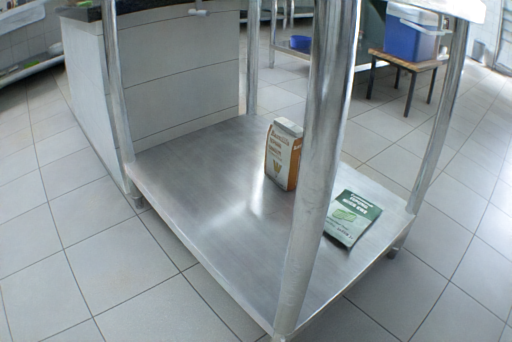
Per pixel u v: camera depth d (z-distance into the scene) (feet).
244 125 3.874
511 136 5.683
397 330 2.377
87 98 3.977
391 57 5.448
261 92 6.416
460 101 7.047
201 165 3.201
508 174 4.351
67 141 4.890
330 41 0.817
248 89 3.870
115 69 2.626
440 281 2.758
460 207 3.677
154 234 3.328
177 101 3.698
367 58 6.812
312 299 2.004
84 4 2.945
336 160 1.066
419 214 3.595
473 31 12.734
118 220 3.468
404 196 3.876
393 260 3.044
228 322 2.534
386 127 5.409
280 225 2.563
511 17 10.143
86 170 4.225
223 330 2.468
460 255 3.009
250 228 2.533
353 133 5.161
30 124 5.513
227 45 3.739
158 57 3.245
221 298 2.732
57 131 5.197
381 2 7.998
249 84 3.824
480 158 4.735
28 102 6.548
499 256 2.905
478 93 7.984
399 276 2.871
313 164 1.066
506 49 11.384
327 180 1.099
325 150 1.023
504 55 11.666
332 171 1.085
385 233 2.474
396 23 5.200
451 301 2.534
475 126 5.849
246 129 3.795
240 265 2.239
